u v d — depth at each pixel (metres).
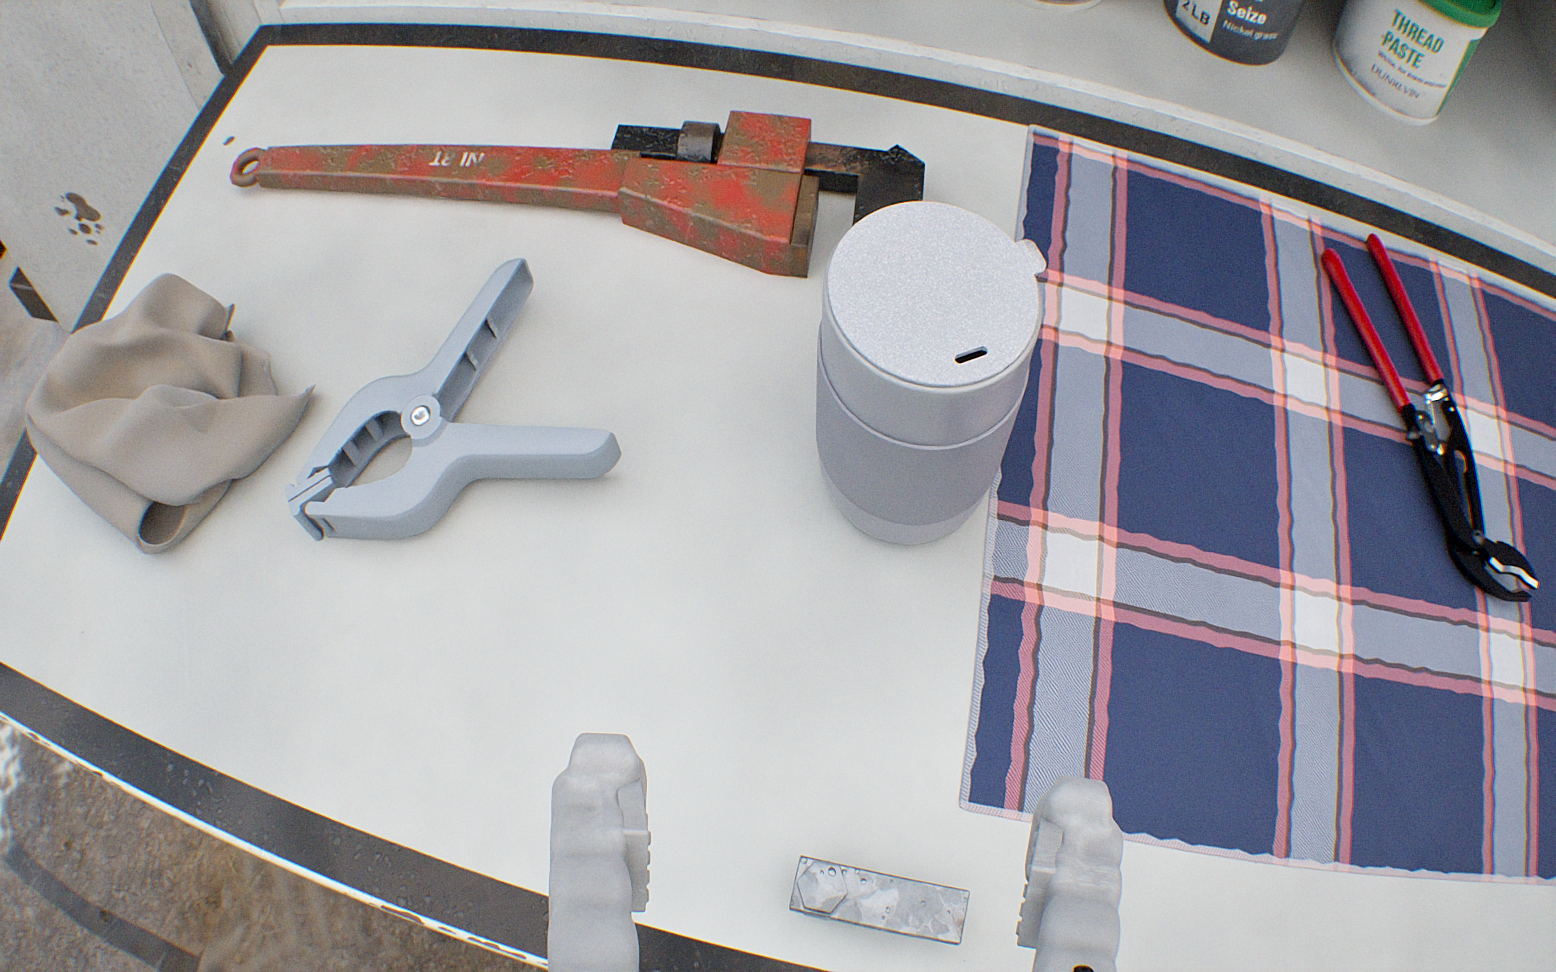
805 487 0.518
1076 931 0.175
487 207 0.605
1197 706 0.462
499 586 0.498
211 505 0.513
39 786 1.480
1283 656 0.470
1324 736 0.451
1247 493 0.510
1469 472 0.500
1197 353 0.549
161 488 0.484
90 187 0.938
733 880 0.436
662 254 0.584
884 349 0.384
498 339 0.547
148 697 0.472
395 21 0.717
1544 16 0.684
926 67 0.660
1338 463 0.517
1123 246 0.582
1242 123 0.630
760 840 0.443
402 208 0.609
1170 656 0.473
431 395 0.503
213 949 1.376
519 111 0.642
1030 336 0.386
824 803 0.450
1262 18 0.617
